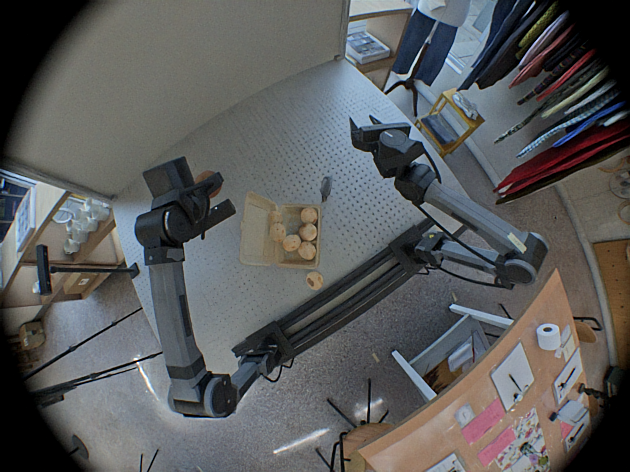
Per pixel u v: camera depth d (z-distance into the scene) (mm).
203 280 683
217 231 711
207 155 761
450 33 927
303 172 747
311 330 623
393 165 363
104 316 1317
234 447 1169
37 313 1176
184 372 197
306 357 1317
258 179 742
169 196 221
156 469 1058
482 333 1085
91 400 1147
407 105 1647
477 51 940
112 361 1249
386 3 711
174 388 195
